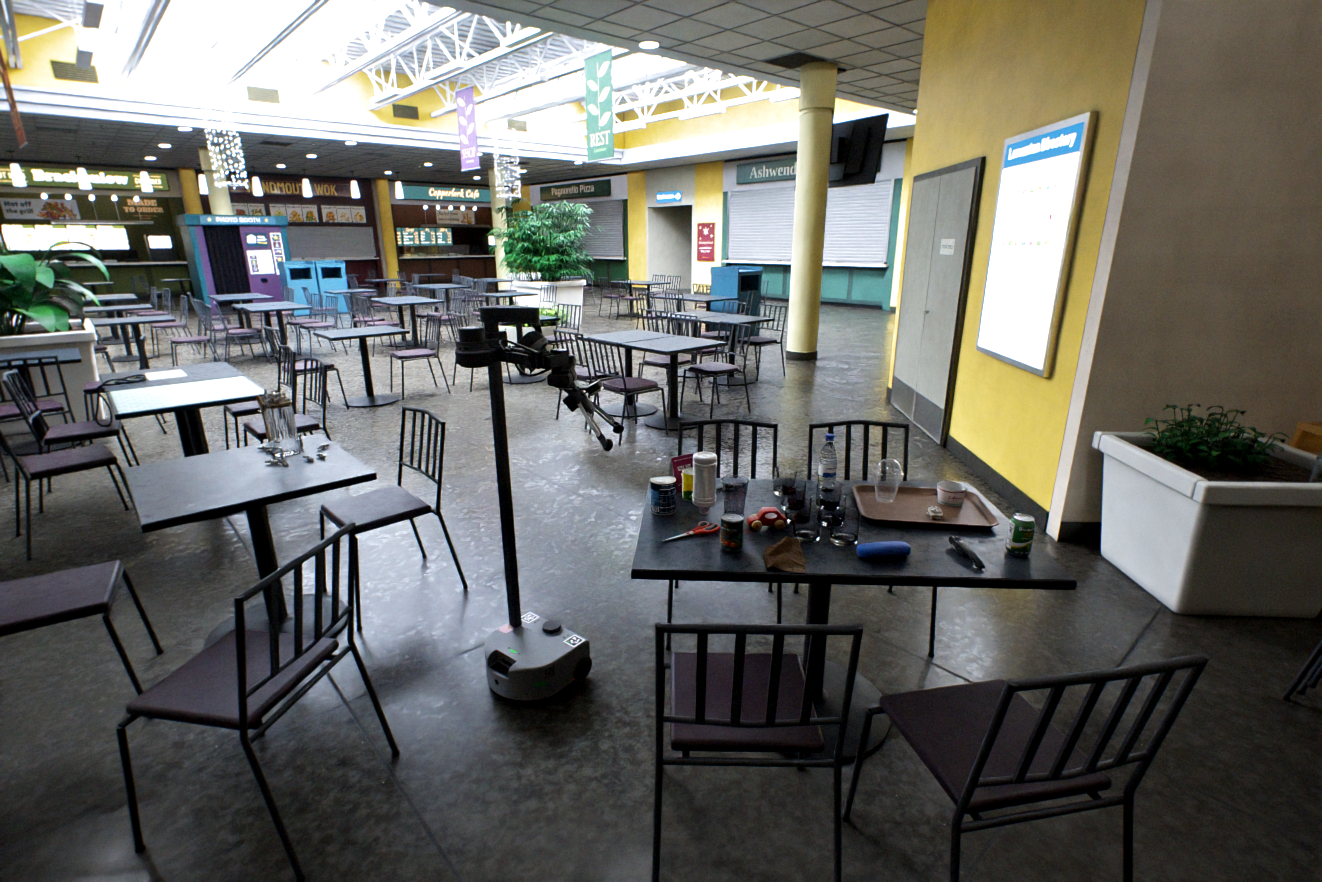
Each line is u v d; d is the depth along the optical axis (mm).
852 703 2351
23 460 3679
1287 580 2851
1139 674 1221
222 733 2270
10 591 2295
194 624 2917
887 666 2608
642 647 2737
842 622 2909
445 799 1998
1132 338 3328
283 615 2846
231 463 2742
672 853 1818
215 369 4759
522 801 1989
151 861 1802
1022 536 1881
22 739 2247
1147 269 3226
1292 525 2747
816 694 2335
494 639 2521
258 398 2749
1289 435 3428
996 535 2045
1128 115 3111
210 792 2027
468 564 3445
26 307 5553
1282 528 2755
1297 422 3406
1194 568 2855
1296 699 2411
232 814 1949
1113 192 3216
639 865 1784
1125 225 3172
